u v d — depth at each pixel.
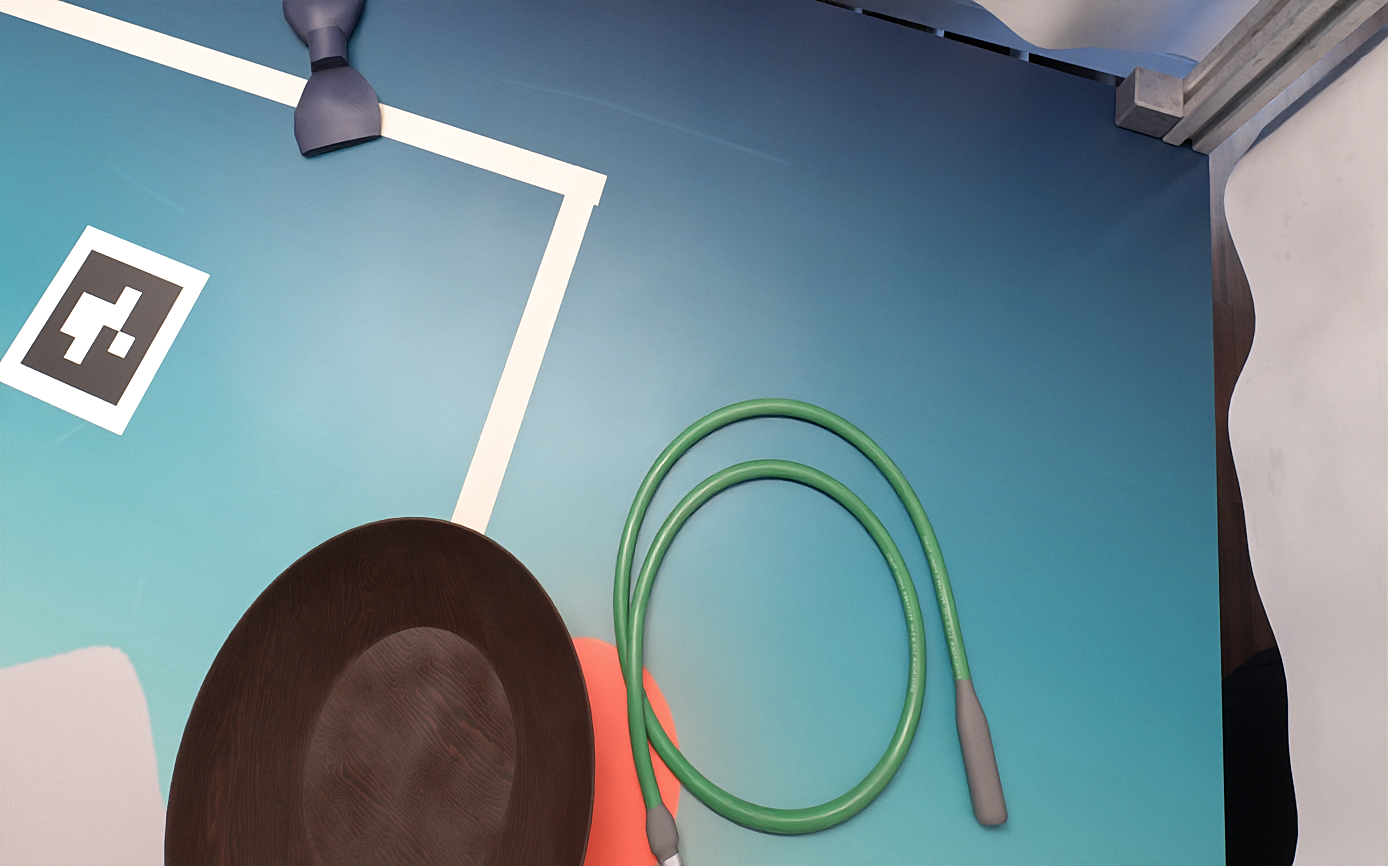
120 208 0.511
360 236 0.504
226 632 0.412
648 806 0.375
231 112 0.541
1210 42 0.550
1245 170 0.508
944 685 0.406
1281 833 0.625
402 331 0.479
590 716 0.355
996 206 0.517
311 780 0.385
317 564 0.387
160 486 0.441
